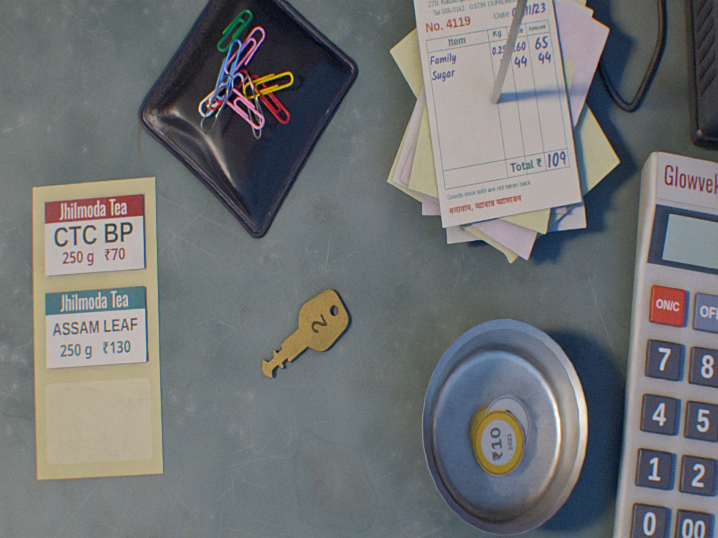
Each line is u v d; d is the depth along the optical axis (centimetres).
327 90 70.8
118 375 68.9
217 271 69.8
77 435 68.5
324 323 69.1
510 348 68.7
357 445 68.5
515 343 67.8
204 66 70.5
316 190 70.4
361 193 70.4
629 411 67.3
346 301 69.5
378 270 69.8
